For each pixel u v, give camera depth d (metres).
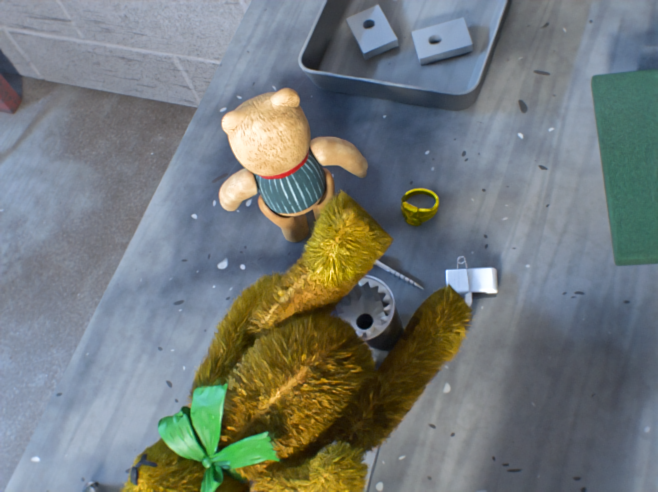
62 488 0.425
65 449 0.434
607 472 0.373
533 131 0.465
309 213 0.471
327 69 0.515
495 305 0.422
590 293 0.414
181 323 0.455
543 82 0.479
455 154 0.469
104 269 1.567
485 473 0.384
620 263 0.394
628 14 0.489
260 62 0.533
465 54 0.499
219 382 0.376
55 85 1.826
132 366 0.449
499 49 0.497
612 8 0.494
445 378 0.409
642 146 0.416
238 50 0.542
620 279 0.414
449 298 0.402
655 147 0.414
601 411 0.386
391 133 0.485
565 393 0.393
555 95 0.474
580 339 0.404
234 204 0.428
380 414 0.354
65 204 1.661
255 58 0.536
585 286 0.416
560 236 0.432
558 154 0.455
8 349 1.528
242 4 1.361
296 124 0.379
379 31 0.511
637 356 0.394
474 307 0.423
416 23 0.518
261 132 0.375
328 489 0.319
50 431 0.441
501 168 0.458
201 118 0.522
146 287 0.471
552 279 0.422
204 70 1.575
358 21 0.518
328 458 0.318
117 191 1.649
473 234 0.443
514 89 0.481
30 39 1.704
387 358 0.391
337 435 0.358
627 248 0.392
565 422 0.387
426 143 0.477
